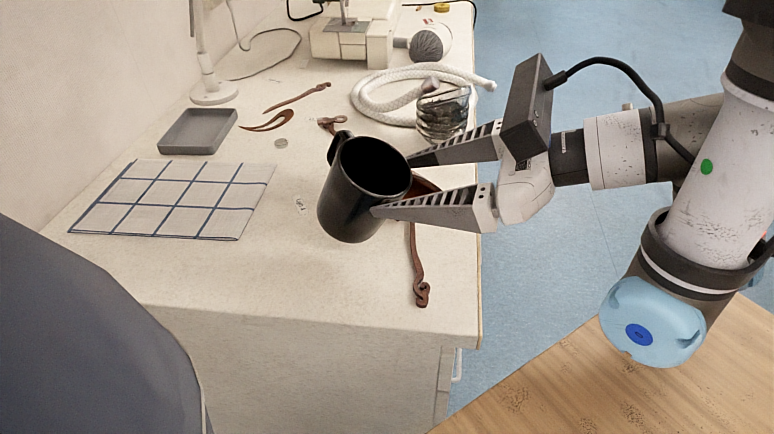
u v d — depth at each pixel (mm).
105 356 227
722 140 231
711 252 259
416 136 798
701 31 3318
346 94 928
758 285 1487
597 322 454
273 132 815
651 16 3590
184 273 558
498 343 1336
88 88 695
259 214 642
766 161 218
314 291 533
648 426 375
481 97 2550
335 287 538
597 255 1603
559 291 1481
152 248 592
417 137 795
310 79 986
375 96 919
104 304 247
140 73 810
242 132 817
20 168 591
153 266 568
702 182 247
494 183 1934
